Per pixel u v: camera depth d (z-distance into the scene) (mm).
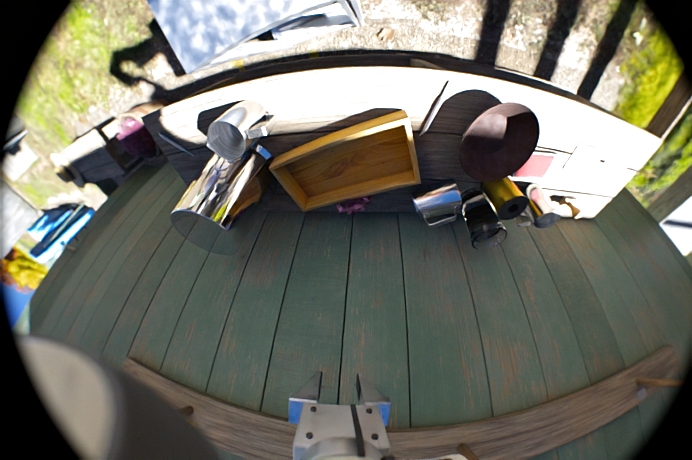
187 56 283
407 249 472
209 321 358
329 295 404
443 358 307
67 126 864
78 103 749
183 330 338
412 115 333
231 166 341
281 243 497
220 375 287
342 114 340
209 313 370
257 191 384
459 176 434
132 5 439
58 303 319
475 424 212
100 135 718
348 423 124
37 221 1804
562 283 369
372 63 559
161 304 374
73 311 315
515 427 194
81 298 350
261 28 267
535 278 389
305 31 649
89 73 623
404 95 305
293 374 300
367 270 439
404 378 291
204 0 206
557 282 373
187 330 339
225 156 300
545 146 335
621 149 280
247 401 261
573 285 360
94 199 1787
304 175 448
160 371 271
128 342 297
